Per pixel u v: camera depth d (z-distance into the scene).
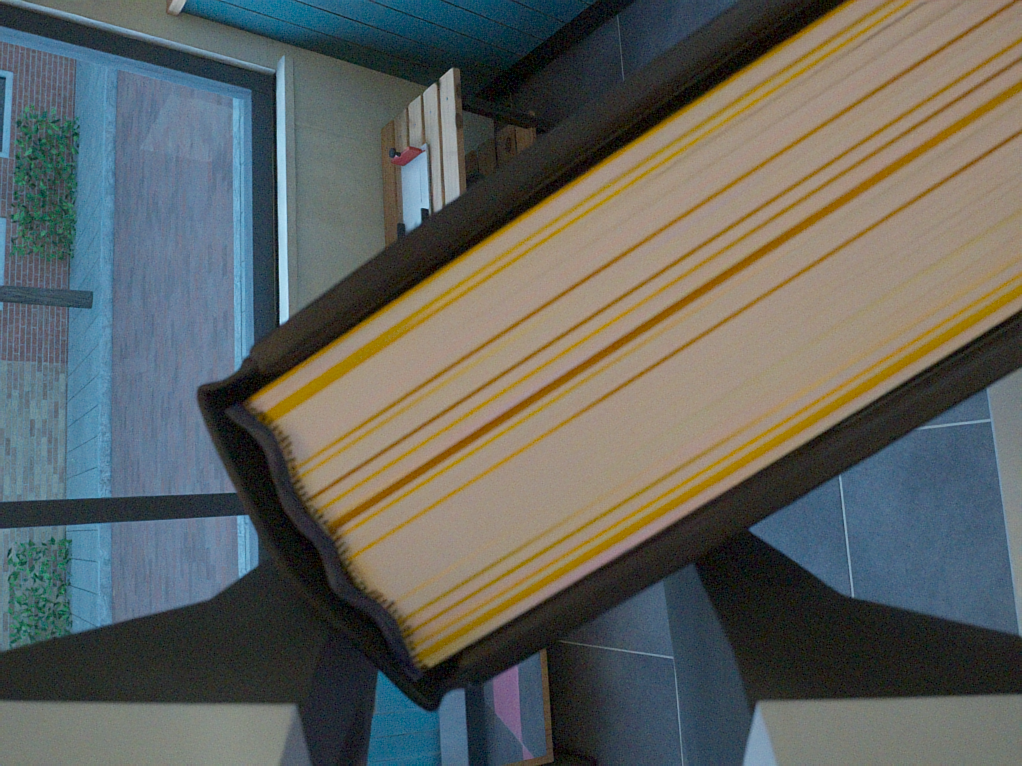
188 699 0.080
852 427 0.084
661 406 0.088
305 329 0.087
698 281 0.087
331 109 2.265
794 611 0.093
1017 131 0.084
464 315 0.088
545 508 0.089
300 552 0.093
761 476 0.087
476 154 2.413
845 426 0.086
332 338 0.092
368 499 0.091
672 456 0.088
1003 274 0.084
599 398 0.088
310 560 0.094
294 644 0.087
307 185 2.183
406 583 0.091
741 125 0.085
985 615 1.382
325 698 0.087
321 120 2.240
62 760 0.071
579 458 0.089
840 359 0.086
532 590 0.090
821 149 0.085
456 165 1.979
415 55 2.305
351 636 0.089
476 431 0.089
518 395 0.089
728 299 0.087
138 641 0.087
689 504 0.088
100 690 0.081
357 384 0.090
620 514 0.089
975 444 1.407
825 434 0.087
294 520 0.089
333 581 0.089
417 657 0.092
